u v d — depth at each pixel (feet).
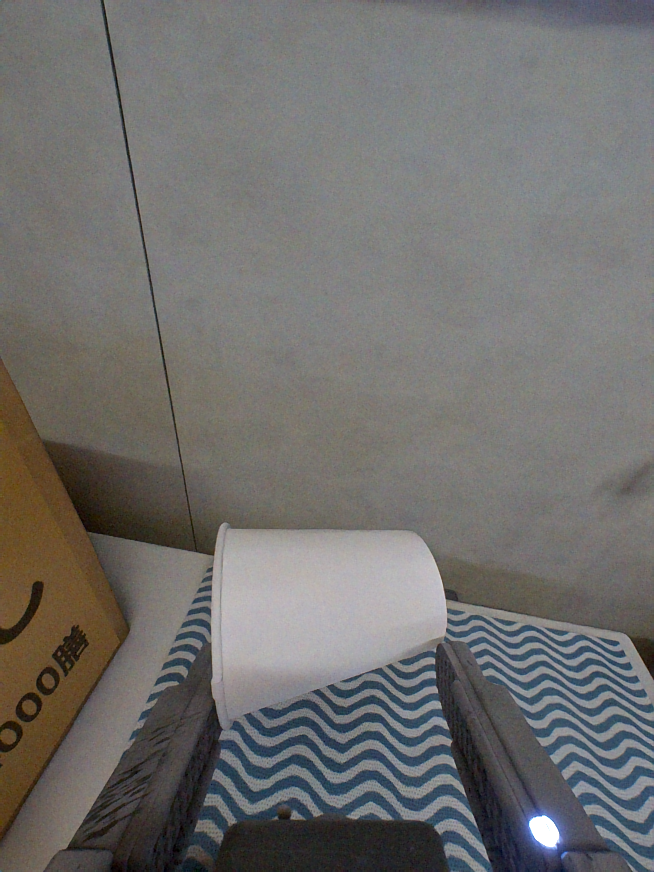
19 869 0.701
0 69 0.803
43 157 0.894
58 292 1.105
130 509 1.726
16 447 0.580
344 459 1.361
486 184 0.814
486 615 1.280
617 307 0.930
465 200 0.837
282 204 0.889
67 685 0.820
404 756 0.920
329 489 1.469
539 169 0.787
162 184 0.896
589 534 1.432
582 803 0.890
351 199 0.864
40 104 0.831
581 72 0.693
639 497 1.289
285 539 0.480
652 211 0.805
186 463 1.485
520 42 0.680
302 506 1.553
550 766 0.280
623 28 0.654
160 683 0.981
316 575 0.436
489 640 1.202
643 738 1.024
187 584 1.229
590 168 0.775
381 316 1.022
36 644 0.700
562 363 1.036
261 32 0.716
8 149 0.894
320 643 0.408
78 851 0.228
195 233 0.954
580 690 1.109
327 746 0.916
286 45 0.723
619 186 0.786
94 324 1.155
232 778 0.844
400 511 1.492
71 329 1.177
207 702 0.356
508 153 0.777
